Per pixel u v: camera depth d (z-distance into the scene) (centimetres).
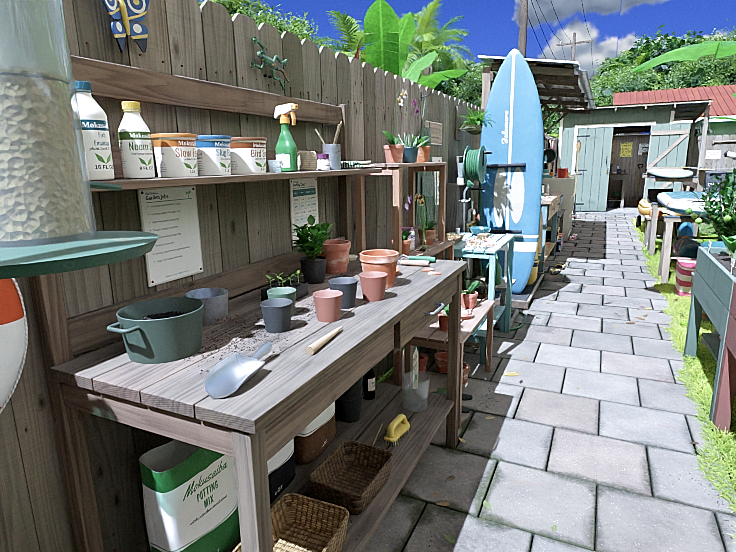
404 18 777.0
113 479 133.2
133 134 111.1
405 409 218.0
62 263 27.3
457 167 385.3
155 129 136.5
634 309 434.4
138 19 125.0
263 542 93.8
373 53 786.7
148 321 106.1
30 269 26.5
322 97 213.5
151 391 96.2
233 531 141.4
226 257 166.8
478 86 4977.3
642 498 194.0
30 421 112.2
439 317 250.0
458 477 209.0
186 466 123.6
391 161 246.0
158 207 138.5
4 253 28.0
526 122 416.5
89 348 118.2
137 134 111.4
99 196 123.0
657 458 219.4
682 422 248.7
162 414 97.4
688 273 459.7
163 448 130.5
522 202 434.8
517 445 231.5
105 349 118.9
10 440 108.4
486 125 431.7
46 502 117.1
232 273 162.4
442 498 196.2
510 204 439.6
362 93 247.6
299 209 203.1
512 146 426.4
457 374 222.6
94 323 118.8
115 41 123.4
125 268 131.4
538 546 171.0
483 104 533.4
